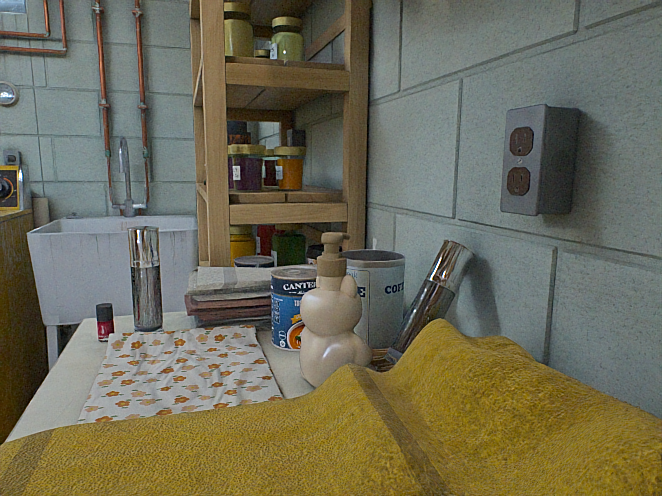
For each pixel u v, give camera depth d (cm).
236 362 66.5
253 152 98.0
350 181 99.3
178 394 57.2
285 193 102.3
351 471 37.7
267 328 81.7
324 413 45.4
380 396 45.1
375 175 96.8
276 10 140.7
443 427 42.4
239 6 101.9
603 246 45.0
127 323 85.1
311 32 138.6
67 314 175.6
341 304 56.2
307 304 57.4
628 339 42.8
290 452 40.6
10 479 36.4
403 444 38.9
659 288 39.8
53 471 37.4
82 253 172.4
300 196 100.6
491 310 61.7
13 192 194.0
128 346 70.5
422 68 76.5
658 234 39.6
